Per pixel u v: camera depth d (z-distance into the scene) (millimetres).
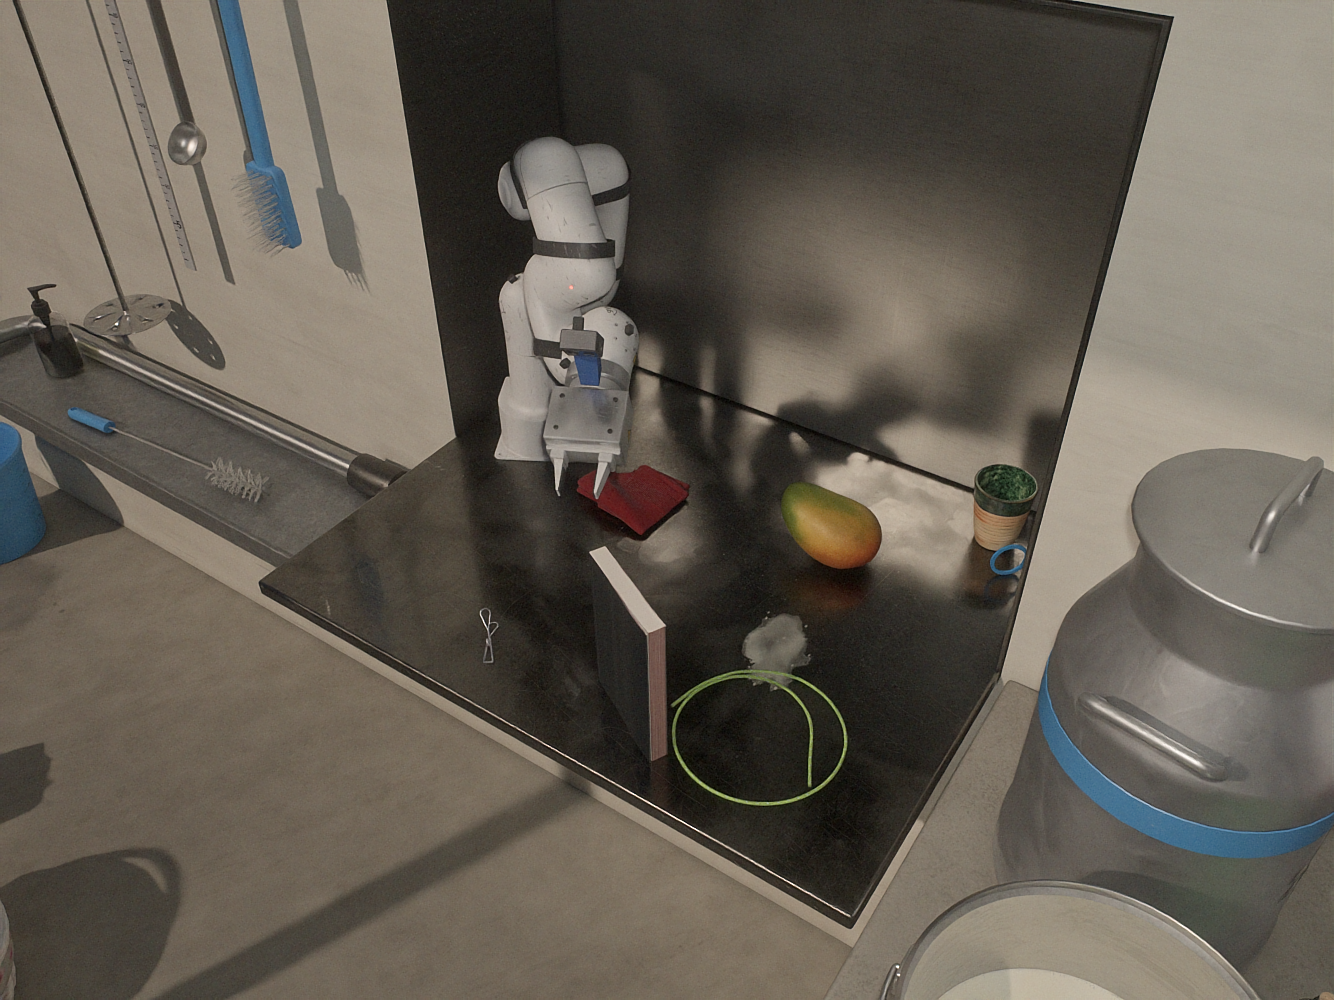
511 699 1367
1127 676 918
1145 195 994
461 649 1431
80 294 2268
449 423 1782
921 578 1525
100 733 2312
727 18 1481
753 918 1984
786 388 1765
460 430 1784
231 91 1643
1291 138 906
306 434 1973
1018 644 1358
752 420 1811
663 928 1971
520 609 1485
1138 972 898
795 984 1891
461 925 1978
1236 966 1053
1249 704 864
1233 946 1026
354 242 1670
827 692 1372
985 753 1300
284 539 1833
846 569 1540
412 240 1592
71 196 2075
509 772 2229
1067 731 979
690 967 1916
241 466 1984
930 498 1656
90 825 2142
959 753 1521
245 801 2182
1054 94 1298
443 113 1511
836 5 1388
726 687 1379
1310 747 871
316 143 1597
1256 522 864
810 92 1470
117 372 2220
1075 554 1241
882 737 1318
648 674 1204
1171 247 1005
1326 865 1184
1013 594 1500
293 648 2491
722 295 1737
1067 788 999
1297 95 887
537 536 1597
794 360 1726
